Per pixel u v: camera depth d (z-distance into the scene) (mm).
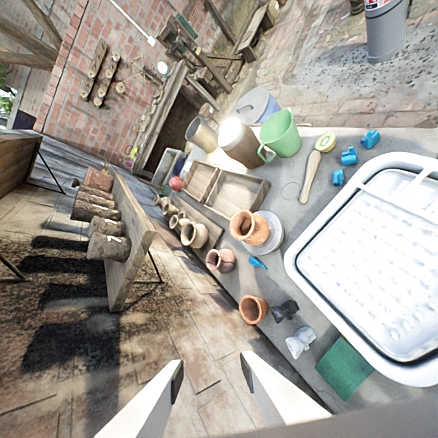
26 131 1749
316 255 423
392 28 1024
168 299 472
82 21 1890
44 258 389
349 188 380
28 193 628
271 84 1988
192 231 802
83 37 1945
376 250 344
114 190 650
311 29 1766
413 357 262
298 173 556
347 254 377
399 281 297
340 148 483
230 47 2930
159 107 2210
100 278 420
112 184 704
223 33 2777
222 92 2770
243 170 742
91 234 366
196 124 918
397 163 337
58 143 2013
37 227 479
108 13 1976
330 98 1418
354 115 1250
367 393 324
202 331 427
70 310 311
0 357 210
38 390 201
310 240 437
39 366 221
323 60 1562
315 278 413
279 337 466
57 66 1926
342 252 385
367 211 371
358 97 1265
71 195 799
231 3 2650
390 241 332
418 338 278
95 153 2487
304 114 1562
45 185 760
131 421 55
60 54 1901
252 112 1019
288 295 480
